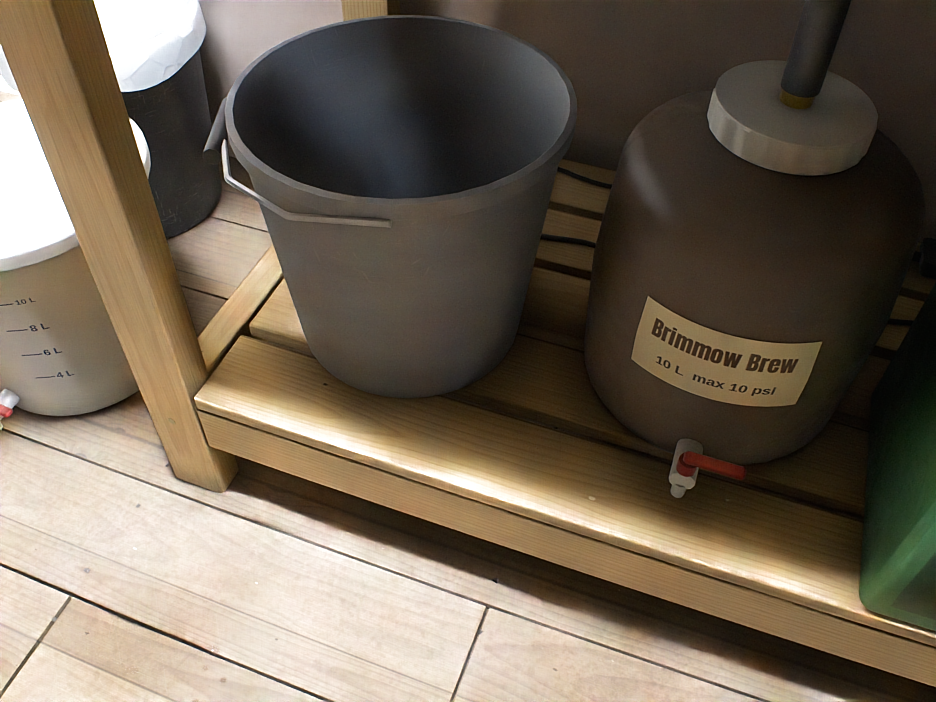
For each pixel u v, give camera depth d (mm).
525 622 843
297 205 637
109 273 709
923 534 586
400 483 783
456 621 843
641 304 653
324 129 829
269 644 823
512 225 673
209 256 1204
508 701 790
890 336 880
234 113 683
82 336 917
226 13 1172
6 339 889
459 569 881
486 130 839
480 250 669
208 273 1180
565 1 989
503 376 835
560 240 970
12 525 906
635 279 650
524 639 831
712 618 848
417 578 874
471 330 751
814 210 576
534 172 633
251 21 1167
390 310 704
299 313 797
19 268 816
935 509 568
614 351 714
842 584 688
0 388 990
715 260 586
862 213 580
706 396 664
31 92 586
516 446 779
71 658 809
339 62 799
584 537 738
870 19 881
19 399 986
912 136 951
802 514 733
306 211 636
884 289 605
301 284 732
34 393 967
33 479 947
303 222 650
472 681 802
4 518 912
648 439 742
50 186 867
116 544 894
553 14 1005
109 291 729
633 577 754
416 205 602
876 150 619
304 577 872
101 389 988
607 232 684
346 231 636
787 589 687
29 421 1002
